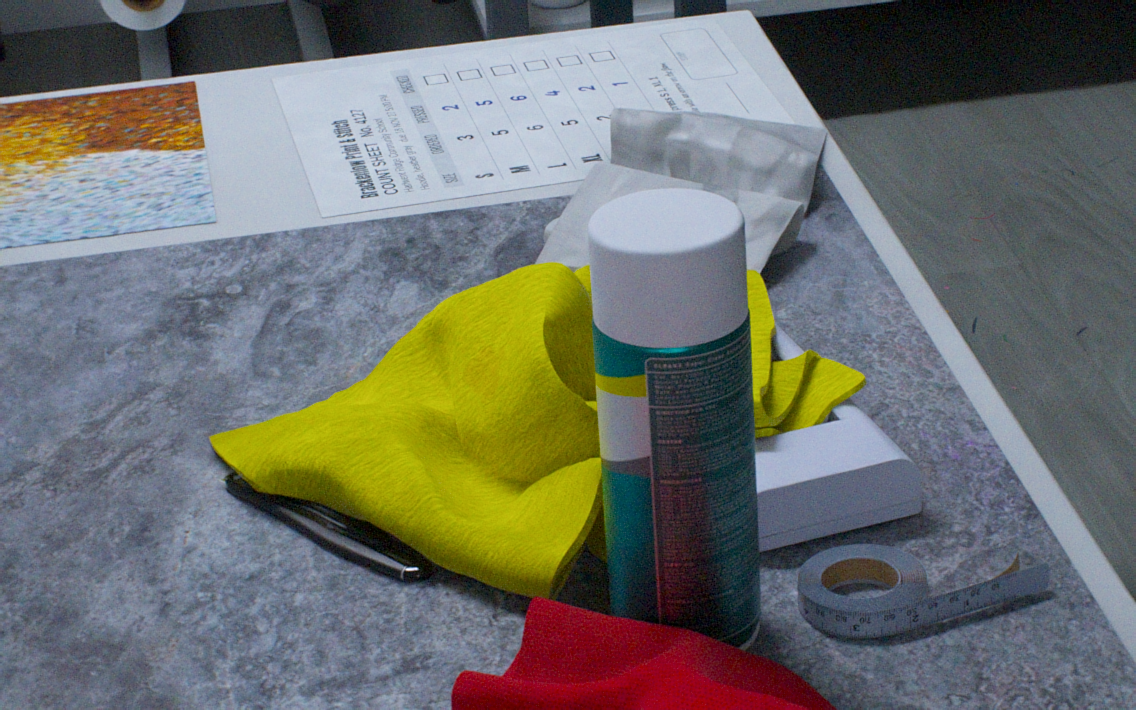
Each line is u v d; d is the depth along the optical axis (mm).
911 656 1188
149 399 1427
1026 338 3085
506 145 1683
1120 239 3285
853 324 1454
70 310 1521
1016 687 1164
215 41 4008
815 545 1269
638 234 1119
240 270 1552
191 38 4024
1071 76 3717
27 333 1500
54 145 1722
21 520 1329
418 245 1567
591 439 1290
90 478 1360
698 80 1753
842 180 1613
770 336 1342
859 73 3768
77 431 1402
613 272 1117
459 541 1243
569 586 1251
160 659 1219
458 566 1247
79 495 1347
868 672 1179
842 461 1269
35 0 4069
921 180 3460
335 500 1302
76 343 1486
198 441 1386
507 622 1228
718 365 1130
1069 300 3158
